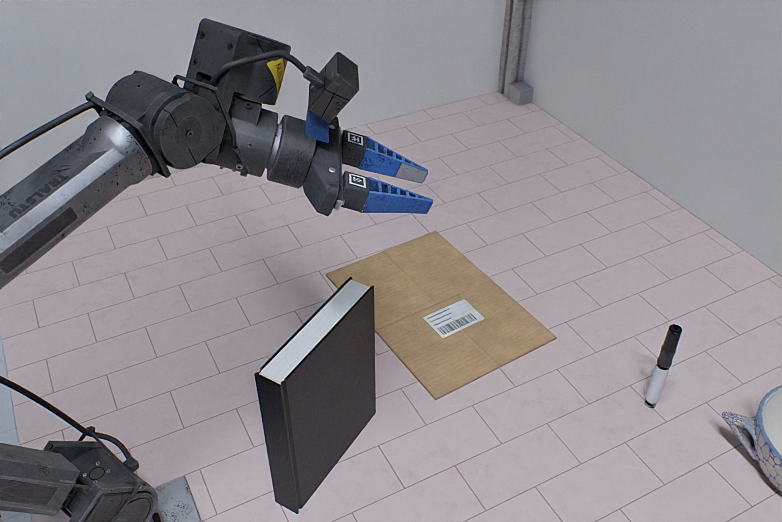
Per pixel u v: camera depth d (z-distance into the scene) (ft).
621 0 4.246
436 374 3.281
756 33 3.538
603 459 2.951
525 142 4.860
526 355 3.387
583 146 4.822
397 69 4.908
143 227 4.137
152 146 1.816
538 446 2.999
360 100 4.910
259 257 3.933
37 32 3.761
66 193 1.707
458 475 2.892
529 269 3.859
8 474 1.895
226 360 3.361
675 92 4.089
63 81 3.956
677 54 3.999
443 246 3.988
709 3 3.724
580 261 3.911
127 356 3.379
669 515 2.759
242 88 1.998
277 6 4.276
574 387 3.240
